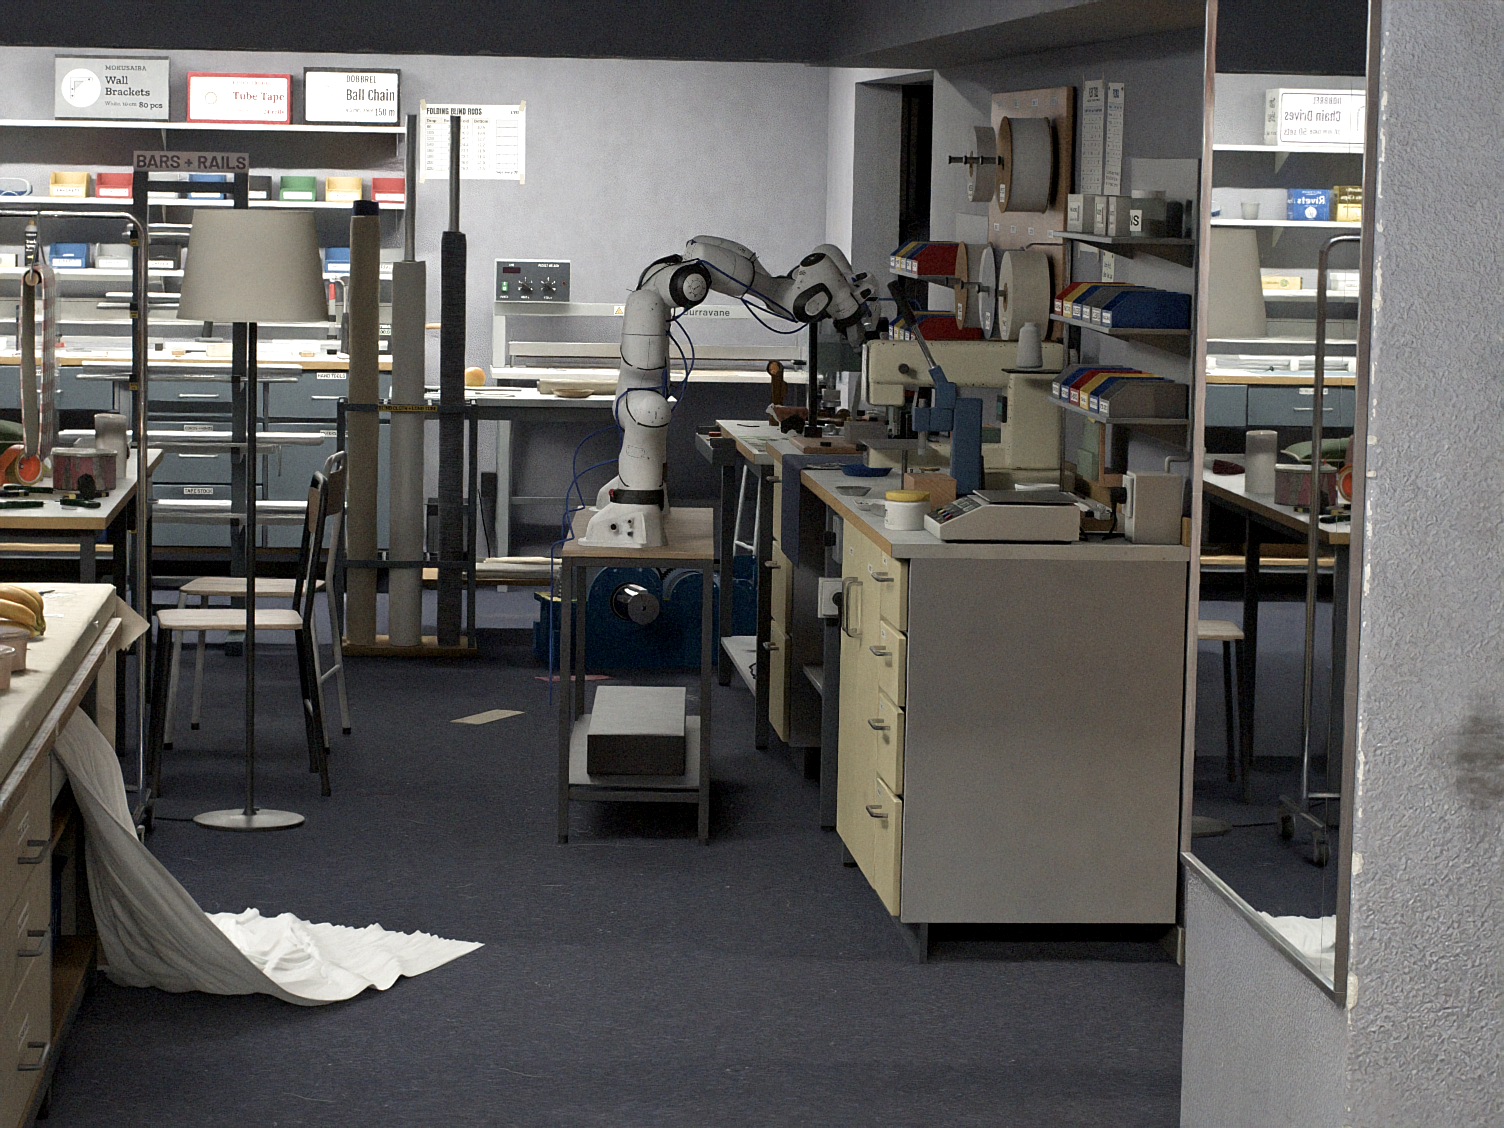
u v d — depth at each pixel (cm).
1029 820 828.0
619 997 790.2
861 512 890.9
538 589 1532.9
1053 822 828.5
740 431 1207.3
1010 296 993.4
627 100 1563.1
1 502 988.0
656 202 1568.2
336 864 931.5
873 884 863.2
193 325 1557.4
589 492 1577.8
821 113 1570.2
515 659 1318.2
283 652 1324.0
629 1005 783.0
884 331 1021.9
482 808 1015.8
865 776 879.5
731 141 1568.3
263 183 1552.5
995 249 1029.0
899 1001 791.8
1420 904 330.7
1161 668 827.1
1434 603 328.1
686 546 974.0
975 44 982.1
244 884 903.6
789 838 980.2
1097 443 903.1
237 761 1085.5
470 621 1321.4
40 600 689.8
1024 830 828.2
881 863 848.0
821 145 1571.6
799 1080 721.9
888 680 839.4
